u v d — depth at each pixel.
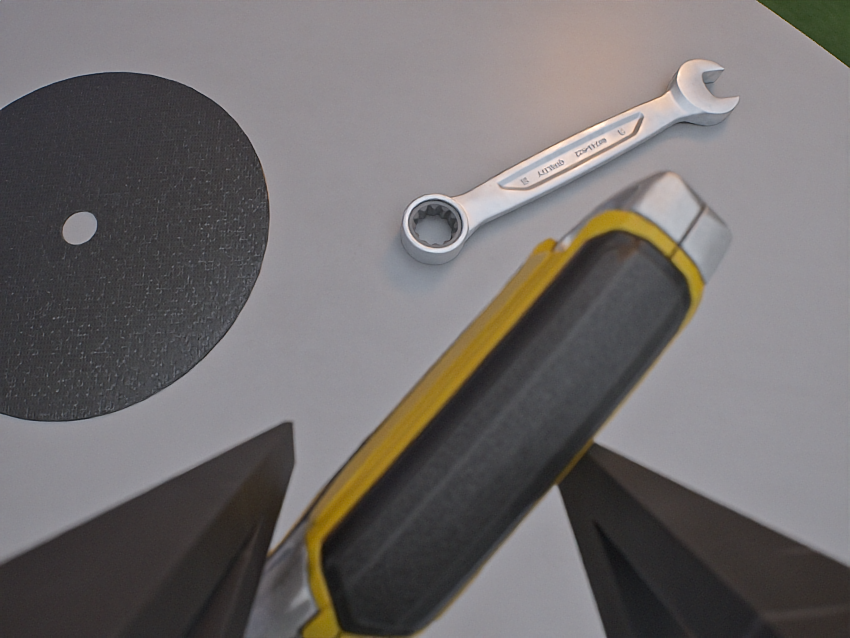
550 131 0.365
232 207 0.335
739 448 0.311
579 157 0.349
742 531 0.066
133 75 0.359
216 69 0.366
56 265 0.318
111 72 0.359
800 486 0.306
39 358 0.302
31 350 0.304
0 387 0.296
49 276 0.316
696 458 0.308
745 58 0.395
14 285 0.314
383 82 0.369
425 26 0.385
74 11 0.376
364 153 0.352
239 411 0.303
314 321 0.320
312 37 0.377
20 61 0.362
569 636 0.279
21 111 0.348
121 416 0.298
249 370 0.310
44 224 0.326
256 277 0.323
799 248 0.351
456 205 0.326
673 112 0.362
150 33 0.372
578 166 0.344
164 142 0.345
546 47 0.385
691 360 0.325
